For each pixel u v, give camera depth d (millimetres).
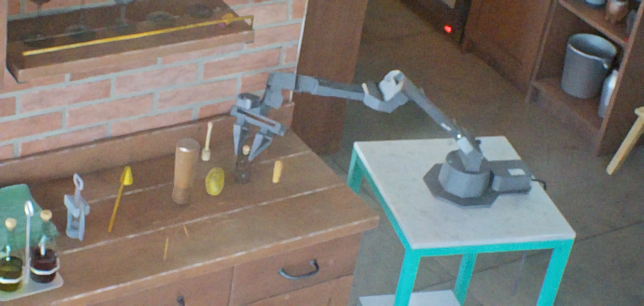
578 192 5326
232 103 3595
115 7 3195
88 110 3349
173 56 3399
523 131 5661
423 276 4741
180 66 3432
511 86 5970
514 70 5850
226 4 3283
